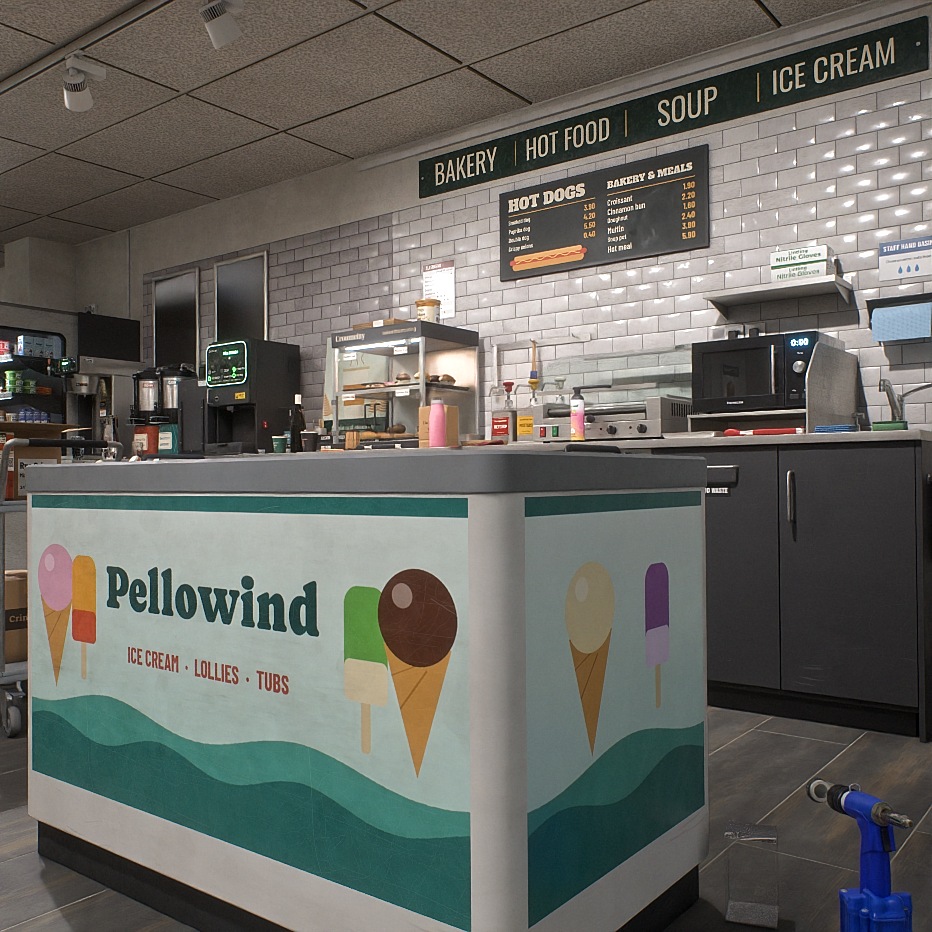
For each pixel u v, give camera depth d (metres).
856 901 1.449
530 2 3.521
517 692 1.242
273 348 5.246
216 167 5.337
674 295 4.027
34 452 3.306
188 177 5.509
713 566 3.186
